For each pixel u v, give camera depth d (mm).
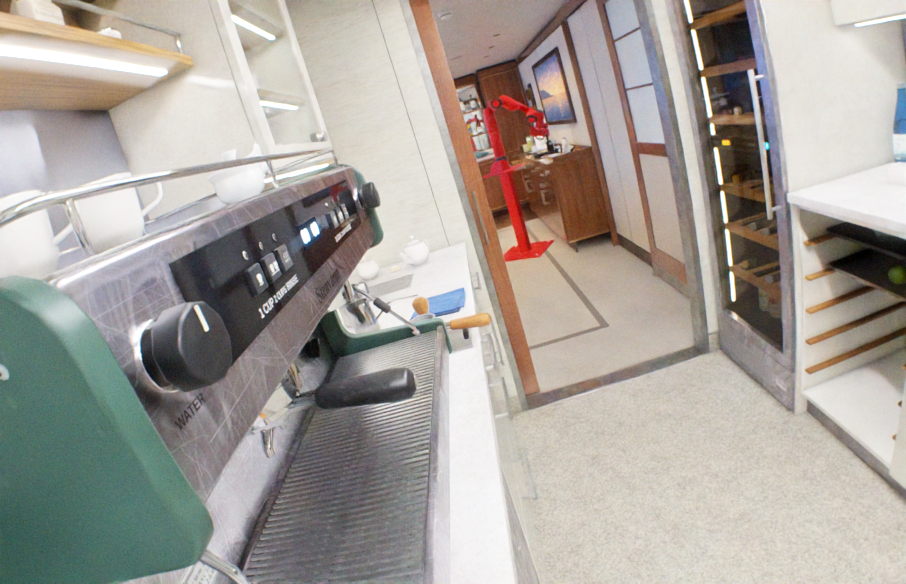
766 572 1151
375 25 1760
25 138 616
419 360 825
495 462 676
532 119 4488
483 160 6795
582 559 1438
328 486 560
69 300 177
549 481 1833
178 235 279
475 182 2102
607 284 3502
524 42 5036
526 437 2145
